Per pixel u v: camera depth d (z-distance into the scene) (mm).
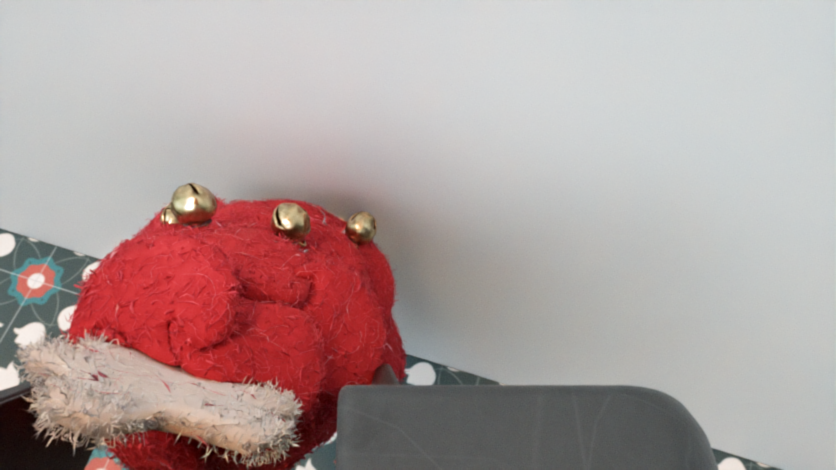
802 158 147
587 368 307
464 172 193
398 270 271
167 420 87
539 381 345
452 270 256
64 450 134
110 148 251
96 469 343
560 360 308
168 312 107
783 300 203
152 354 105
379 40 154
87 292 117
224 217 175
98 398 81
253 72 180
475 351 333
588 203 188
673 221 183
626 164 167
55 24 189
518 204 199
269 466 138
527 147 173
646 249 200
